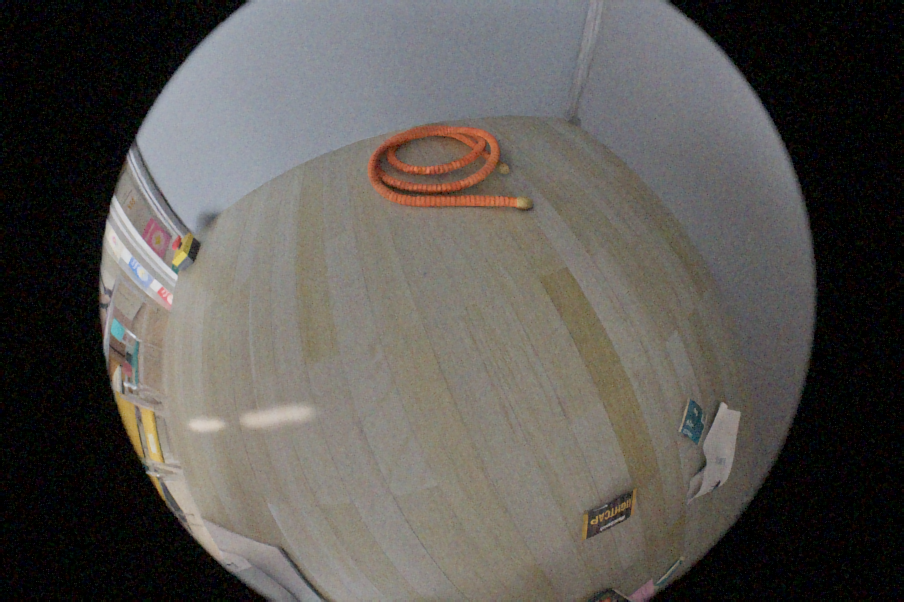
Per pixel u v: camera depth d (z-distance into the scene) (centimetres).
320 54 22.2
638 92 30.5
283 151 37.7
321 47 20.7
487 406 22.9
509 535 15.5
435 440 21.1
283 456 18.0
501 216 34.5
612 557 10.6
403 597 9.0
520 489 18.5
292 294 27.8
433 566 13.0
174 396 16.1
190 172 21.8
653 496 15.0
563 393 23.4
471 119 51.8
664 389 22.7
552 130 52.2
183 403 16.4
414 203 33.9
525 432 21.6
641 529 12.2
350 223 33.4
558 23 25.7
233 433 17.6
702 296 29.9
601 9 15.6
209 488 10.2
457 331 26.5
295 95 27.7
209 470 12.4
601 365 24.8
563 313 27.8
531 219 34.6
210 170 26.7
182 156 16.5
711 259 32.3
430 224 33.4
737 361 22.7
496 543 15.0
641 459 18.5
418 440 21.0
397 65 32.6
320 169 41.2
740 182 16.2
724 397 19.9
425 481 18.9
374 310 27.3
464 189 37.1
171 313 23.9
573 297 28.8
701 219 32.1
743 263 22.1
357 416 21.7
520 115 55.4
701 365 23.6
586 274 30.5
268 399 21.1
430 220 33.7
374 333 26.0
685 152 28.4
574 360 25.1
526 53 35.9
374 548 13.8
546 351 25.6
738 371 21.6
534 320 27.3
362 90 35.1
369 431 21.1
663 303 28.9
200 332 23.5
